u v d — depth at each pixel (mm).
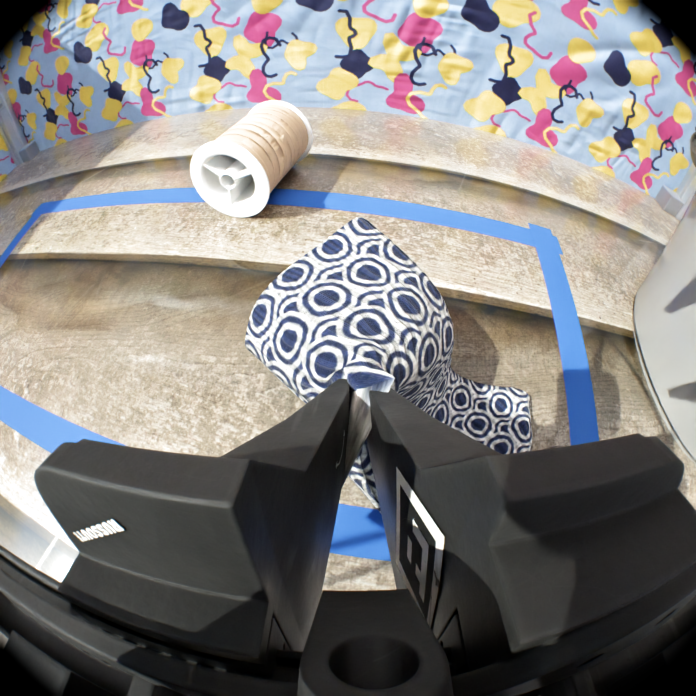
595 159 377
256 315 120
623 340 218
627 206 340
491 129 398
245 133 222
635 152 333
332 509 73
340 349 98
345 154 334
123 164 348
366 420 87
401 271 118
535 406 189
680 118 238
